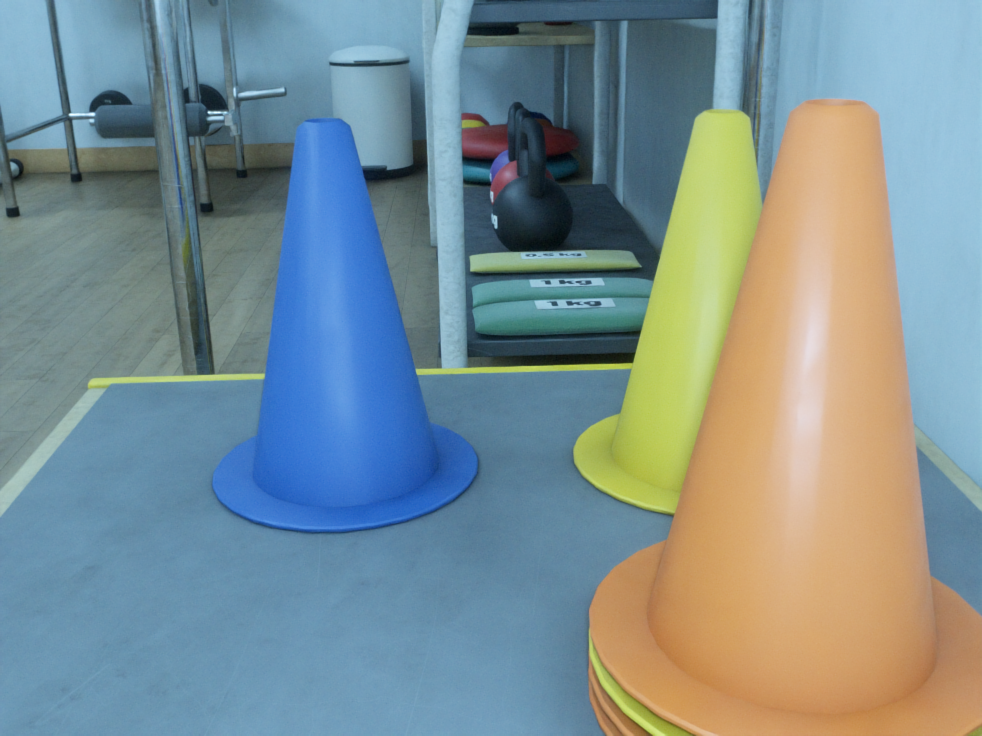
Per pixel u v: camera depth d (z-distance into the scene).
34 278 2.277
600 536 0.626
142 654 0.525
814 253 0.394
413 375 0.687
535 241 1.694
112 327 1.945
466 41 2.350
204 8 3.382
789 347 0.402
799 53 1.119
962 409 0.776
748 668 0.423
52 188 3.269
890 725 0.410
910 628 0.425
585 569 0.592
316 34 3.418
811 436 0.403
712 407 0.436
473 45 2.353
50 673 0.512
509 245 1.719
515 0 1.262
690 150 0.649
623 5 1.201
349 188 0.637
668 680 0.439
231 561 0.607
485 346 1.333
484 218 1.998
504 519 0.648
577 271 1.632
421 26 3.419
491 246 1.791
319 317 0.642
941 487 0.677
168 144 1.058
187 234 1.091
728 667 0.428
